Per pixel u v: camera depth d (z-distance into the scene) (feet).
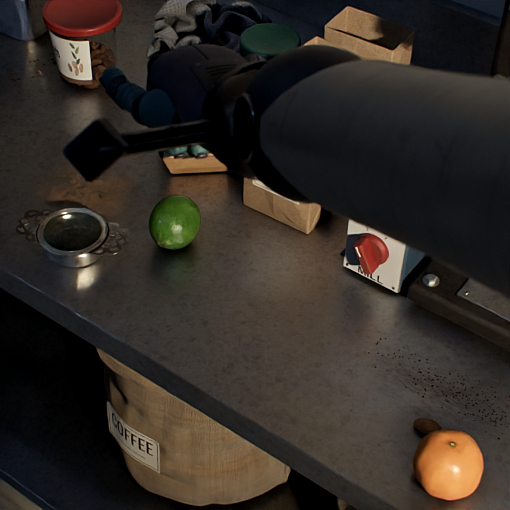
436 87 1.180
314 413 3.143
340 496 3.052
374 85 1.298
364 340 3.357
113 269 3.569
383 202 1.205
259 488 4.977
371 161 1.217
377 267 3.409
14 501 5.922
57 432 5.391
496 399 3.194
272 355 3.304
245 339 3.351
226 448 4.637
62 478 5.191
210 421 4.494
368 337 3.367
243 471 4.794
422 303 3.398
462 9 4.210
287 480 5.206
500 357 3.316
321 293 3.505
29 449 5.312
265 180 1.620
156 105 2.073
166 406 4.509
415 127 1.142
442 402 3.182
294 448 3.058
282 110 1.482
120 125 4.154
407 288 3.529
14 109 4.218
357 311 3.448
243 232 3.715
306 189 1.458
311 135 1.383
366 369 3.270
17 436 5.369
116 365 4.364
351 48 3.781
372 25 3.884
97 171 1.671
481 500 2.934
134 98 2.159
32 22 4.476
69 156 1.667
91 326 3.400
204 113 1.899
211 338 3.351
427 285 3.381
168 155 2.260
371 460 3.024
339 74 1.406
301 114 1.424
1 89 4.316
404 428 3.109
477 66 4.301
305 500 5.125
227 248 3.654
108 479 5.192
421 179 1.102
